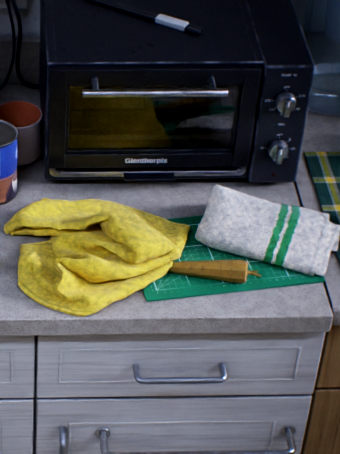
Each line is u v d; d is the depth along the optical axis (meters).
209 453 2.053
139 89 1.966
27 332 1.928
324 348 2.004
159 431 2.092
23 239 2.048
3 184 2.090
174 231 2.044
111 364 1.995
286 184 2.162
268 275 1.984
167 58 2.006
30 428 2.080
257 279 1.977
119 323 1.921
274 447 2.124
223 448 2.122
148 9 2.117
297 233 1.999
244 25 2.083
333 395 2.067
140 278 1.955
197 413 2.068
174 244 1.970
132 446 2.113
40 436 2.092
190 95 1.968
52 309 1.927
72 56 2.008
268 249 1.992
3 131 2.075
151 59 2.004
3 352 1.973
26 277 1.968
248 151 2.090
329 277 1.987
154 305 1.936
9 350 1.970
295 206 2.060
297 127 2.066
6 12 2.320
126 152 2.090
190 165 2.105
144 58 2.006
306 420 2.087
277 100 2.022
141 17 2.097
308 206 2.118
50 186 2.152
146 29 2.070
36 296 1.941
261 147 2.088
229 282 1.972
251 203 2.028
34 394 2.060
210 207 2.027
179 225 2.058
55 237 2.030
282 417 2.079
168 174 2.111
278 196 2.137
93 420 2.072
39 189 2.145
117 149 2.089
